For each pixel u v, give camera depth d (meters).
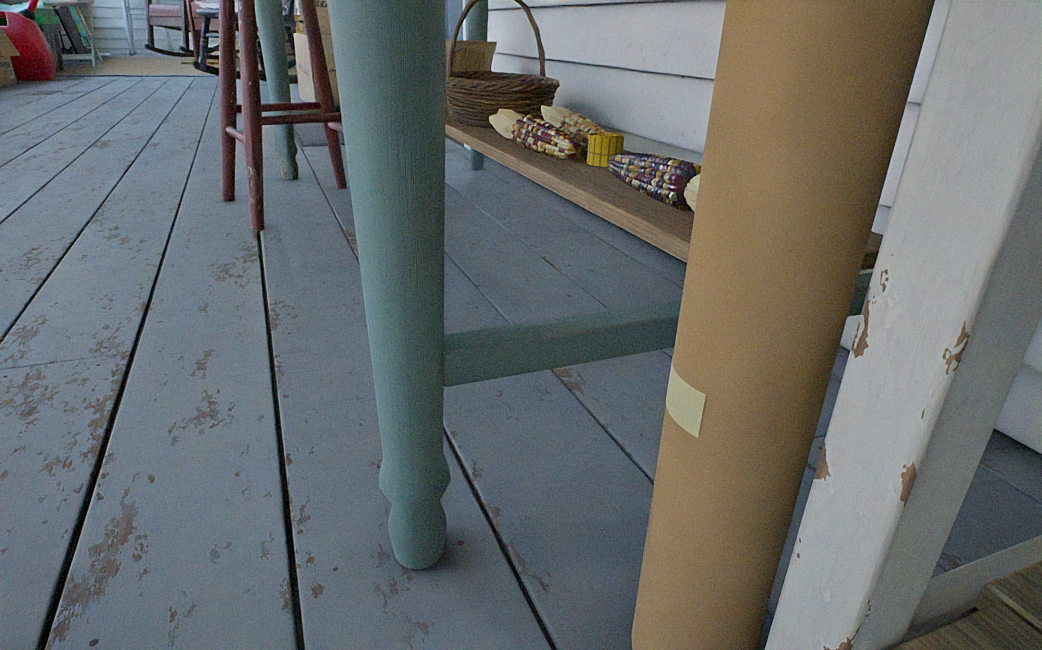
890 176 0.696
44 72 3.745
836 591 0.276
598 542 0.477
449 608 0.419
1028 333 0.222
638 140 1.160
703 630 0.339
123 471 0.537
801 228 0.242
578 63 1.329
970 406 0.228
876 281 0.236
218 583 0.433
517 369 0.409
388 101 0.300
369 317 0.364
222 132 1.279
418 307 0.353
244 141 1.124
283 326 0.801
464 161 1.828
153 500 0.506
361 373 0.699
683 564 0.329
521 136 0.915
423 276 0.347
